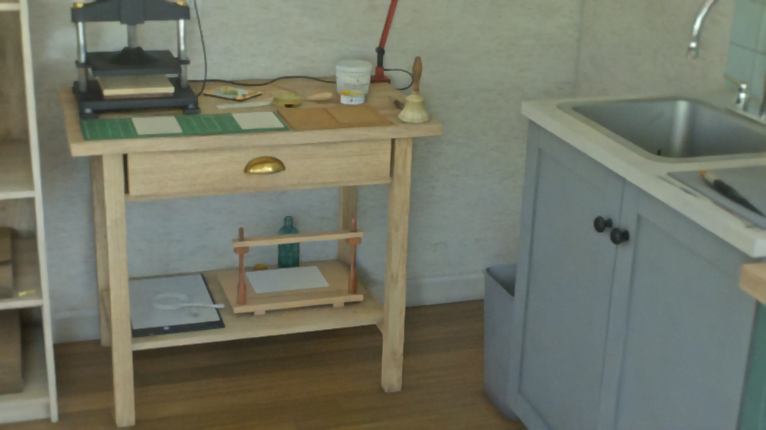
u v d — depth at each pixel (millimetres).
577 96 3562
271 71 3256
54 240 3229
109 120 2773
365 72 3077
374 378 3192
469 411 3039
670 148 2714
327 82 3230
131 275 3336
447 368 3264
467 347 3394
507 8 3415
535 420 2734
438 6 3346
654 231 2166
